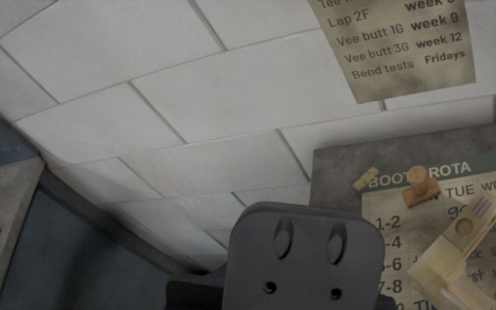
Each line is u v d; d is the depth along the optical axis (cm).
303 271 12.0
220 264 151.3
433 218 60.5
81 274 112.2
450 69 58.2
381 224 64.3
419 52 56.9
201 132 83.4
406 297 55.7
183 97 75.0
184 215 118.7
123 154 95.4
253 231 12.1
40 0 58.8
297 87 68.4
